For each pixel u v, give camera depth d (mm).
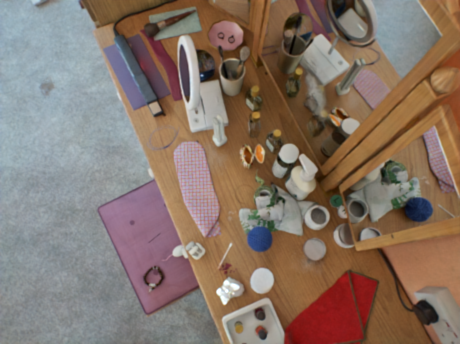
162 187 1007
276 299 934
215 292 937
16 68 1923
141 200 1277
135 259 1225
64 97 1883
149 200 1276
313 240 972
